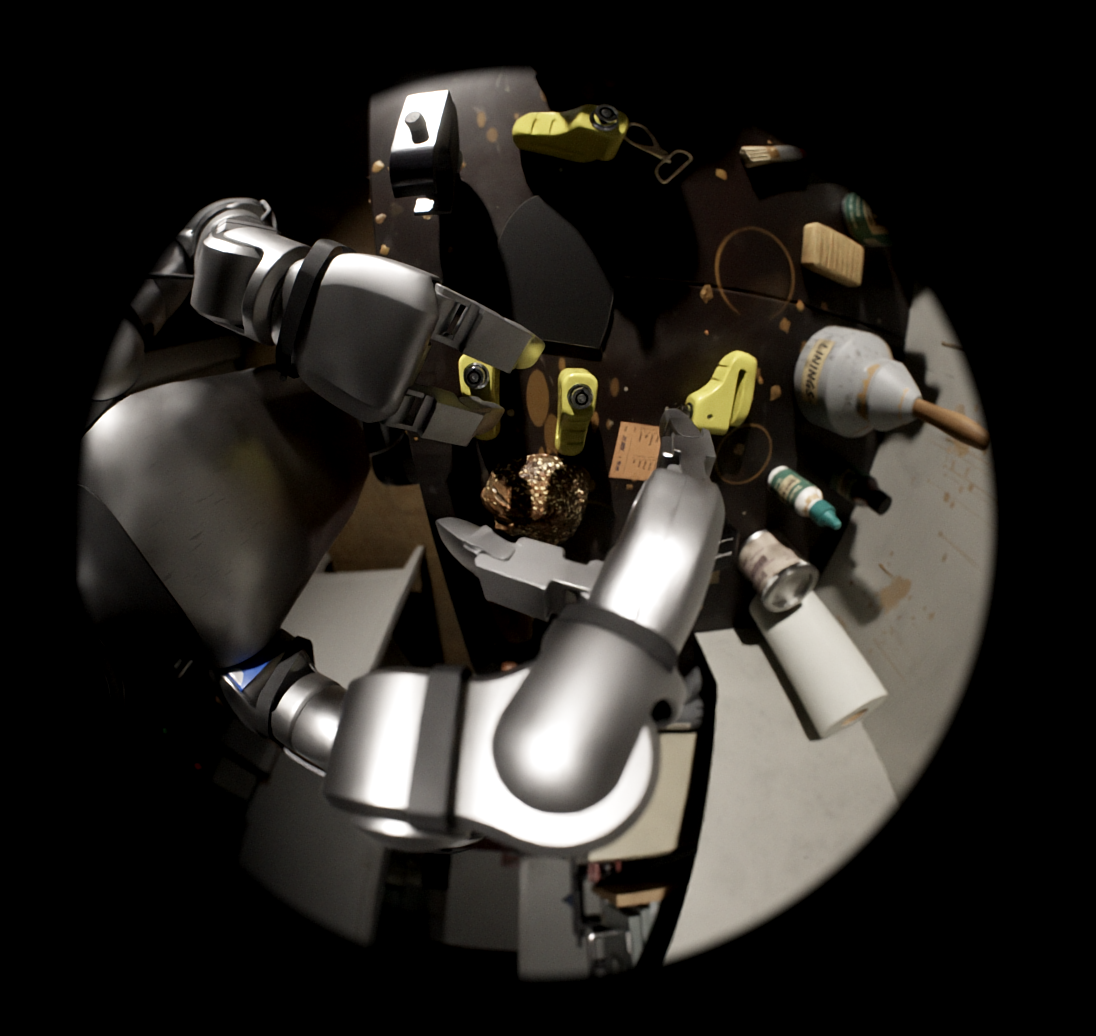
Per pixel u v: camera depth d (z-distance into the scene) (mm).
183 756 1335
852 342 200
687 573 101
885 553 304
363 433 365
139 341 103
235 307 110
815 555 406
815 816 225
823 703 282
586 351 269
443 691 80
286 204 677
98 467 87
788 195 169
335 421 297
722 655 450
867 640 323
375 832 59
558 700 77
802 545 395
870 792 219
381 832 59
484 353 161
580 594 128
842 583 382
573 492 313
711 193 183
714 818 261
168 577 128
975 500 167
